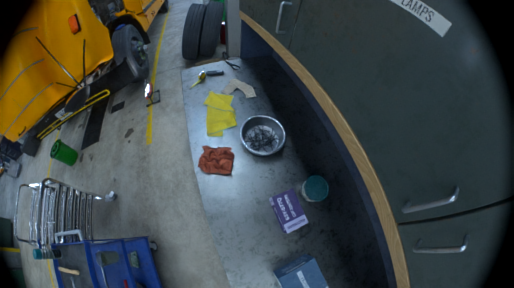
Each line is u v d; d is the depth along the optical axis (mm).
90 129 1673
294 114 841
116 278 620
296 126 806
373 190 296
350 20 200
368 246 554
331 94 356
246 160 705
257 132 766
